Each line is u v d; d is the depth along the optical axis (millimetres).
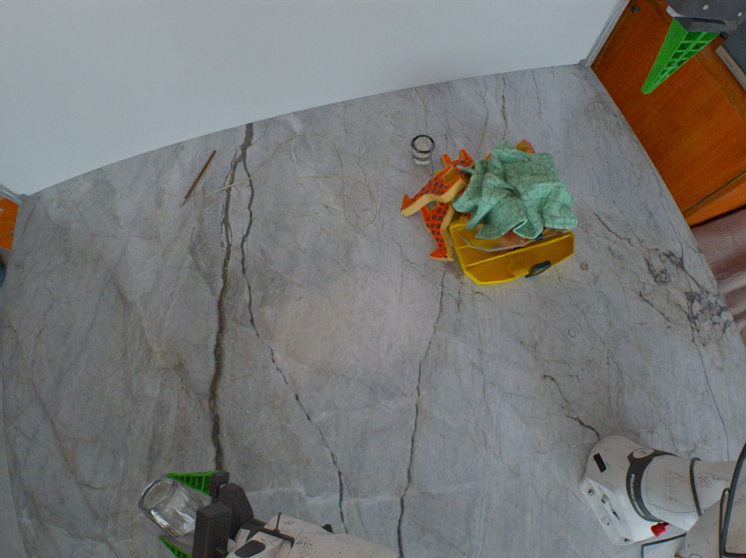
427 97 890
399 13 684
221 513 321
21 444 611
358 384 665
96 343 685
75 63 552
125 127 745
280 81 772
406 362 678
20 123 605
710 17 226
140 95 682
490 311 710
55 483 591
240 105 802
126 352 680
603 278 734
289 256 748
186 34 595
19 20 397
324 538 337
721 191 819
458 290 724
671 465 449
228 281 730
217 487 389
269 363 677
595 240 762
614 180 814
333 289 725
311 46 708
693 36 258
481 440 633
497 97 893
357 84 844
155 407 647
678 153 926
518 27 783
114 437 627
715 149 803
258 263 743
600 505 584
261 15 609
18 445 610
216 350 684
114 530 571
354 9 651
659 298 719
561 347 687
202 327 698
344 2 631
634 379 666
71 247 757
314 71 772
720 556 258
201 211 783
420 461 622
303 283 729
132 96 677
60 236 767
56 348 680
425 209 748
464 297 720
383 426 641
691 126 854
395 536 582
